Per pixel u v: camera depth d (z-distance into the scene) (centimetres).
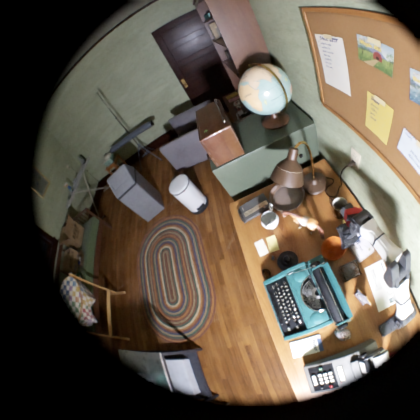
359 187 92.1
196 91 300.9
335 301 61.4
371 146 63.1
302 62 83.4
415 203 49.0
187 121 247.9
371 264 74.7
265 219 105.7
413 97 32.0
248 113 162.8
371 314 60.6
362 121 62.2
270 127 114.7
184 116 246.0
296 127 109.4
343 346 56.4
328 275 69.5
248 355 119.5
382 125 51.3
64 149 269.3
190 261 193.3
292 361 59.4
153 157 350.5
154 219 249.3
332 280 67.0
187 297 168.7
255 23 93.5
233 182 122.0
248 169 117.9
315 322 61.2
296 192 112.1
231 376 108.0
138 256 219.5
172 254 205.5
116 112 282.3
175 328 149.4
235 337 133.2
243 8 83.7
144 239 233.4
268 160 117.5
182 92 307.6
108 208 314.5
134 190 211.2
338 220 94.2
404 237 61.3
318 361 53.1
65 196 247.1
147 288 186.8
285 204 110.1
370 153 68.5
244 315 144.6
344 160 97.2
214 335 138.4
